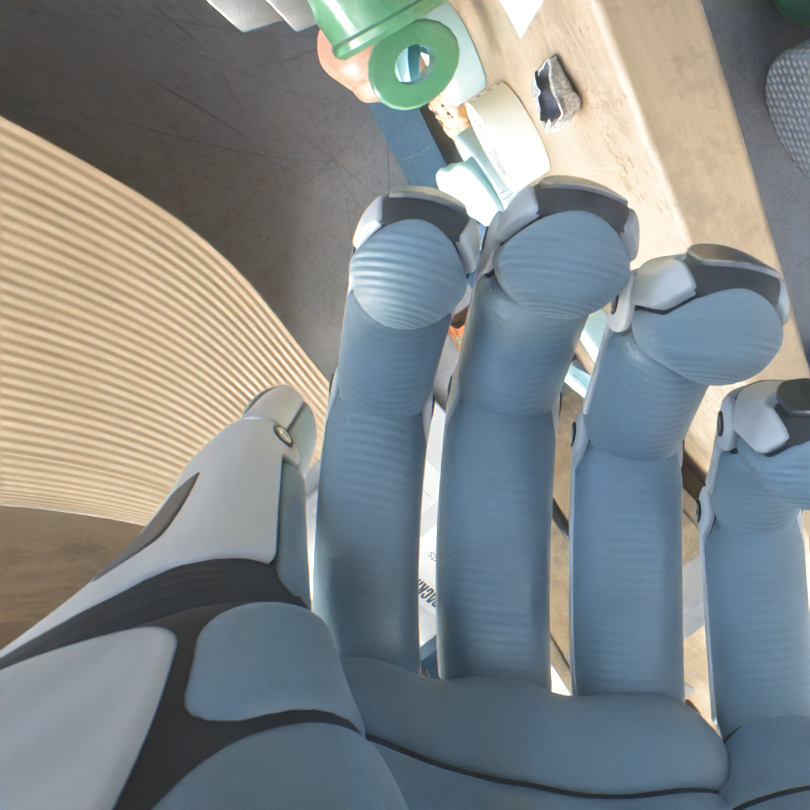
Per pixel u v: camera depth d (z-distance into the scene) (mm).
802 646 87
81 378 352
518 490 85
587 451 92
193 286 357
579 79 176
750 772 69
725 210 197
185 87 449
